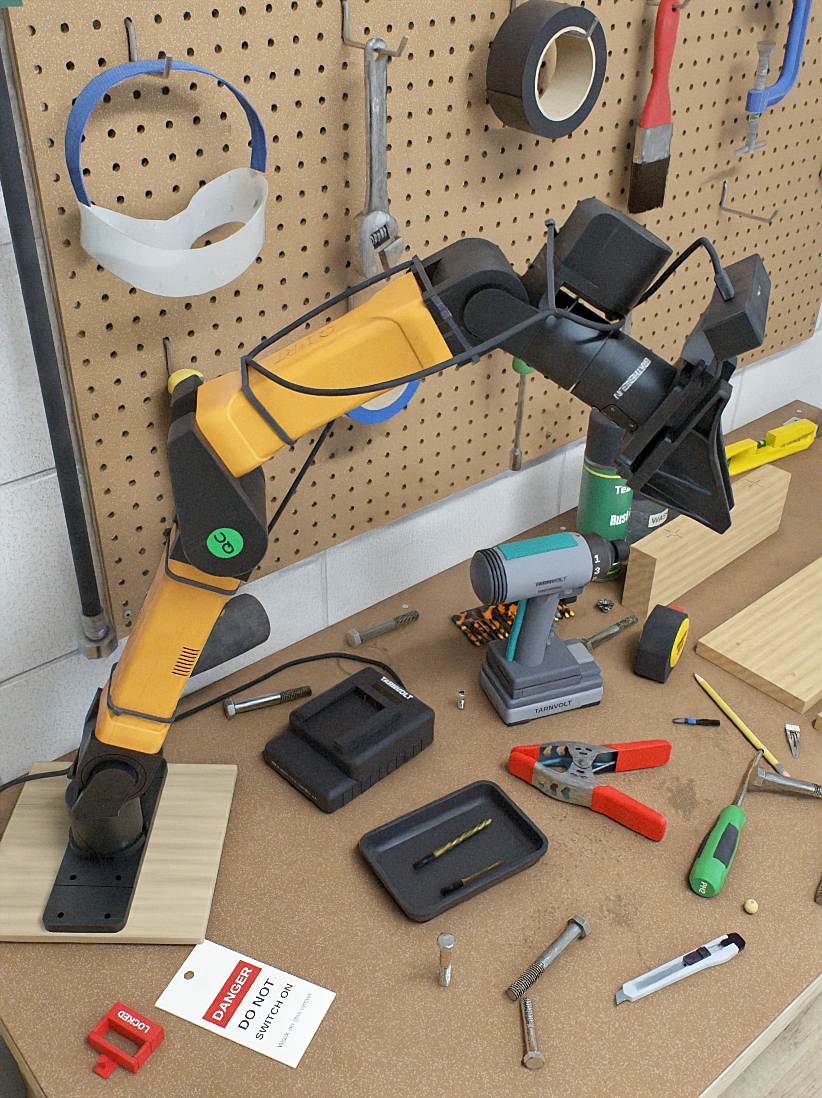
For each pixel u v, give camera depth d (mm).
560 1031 883
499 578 1074
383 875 981
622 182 1277
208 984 910
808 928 969
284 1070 852
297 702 1201
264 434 777
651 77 1231
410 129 1042
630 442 780
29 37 785
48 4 784
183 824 1037
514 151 1143
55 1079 844
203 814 1048
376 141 963
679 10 1160
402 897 961
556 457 1476
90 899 953
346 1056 862
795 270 1620
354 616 1332
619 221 734
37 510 987
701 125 1326
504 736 1162
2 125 777
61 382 947
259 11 890
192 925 944
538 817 1069
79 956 933
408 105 1028
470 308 731
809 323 1719
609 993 912
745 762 1136
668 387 771
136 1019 870
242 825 1055
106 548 1024
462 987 914
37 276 841
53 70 806
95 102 789
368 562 1317
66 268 878
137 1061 845
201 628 868
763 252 1542
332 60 954
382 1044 871
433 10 1000
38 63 797
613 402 779
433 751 1142
